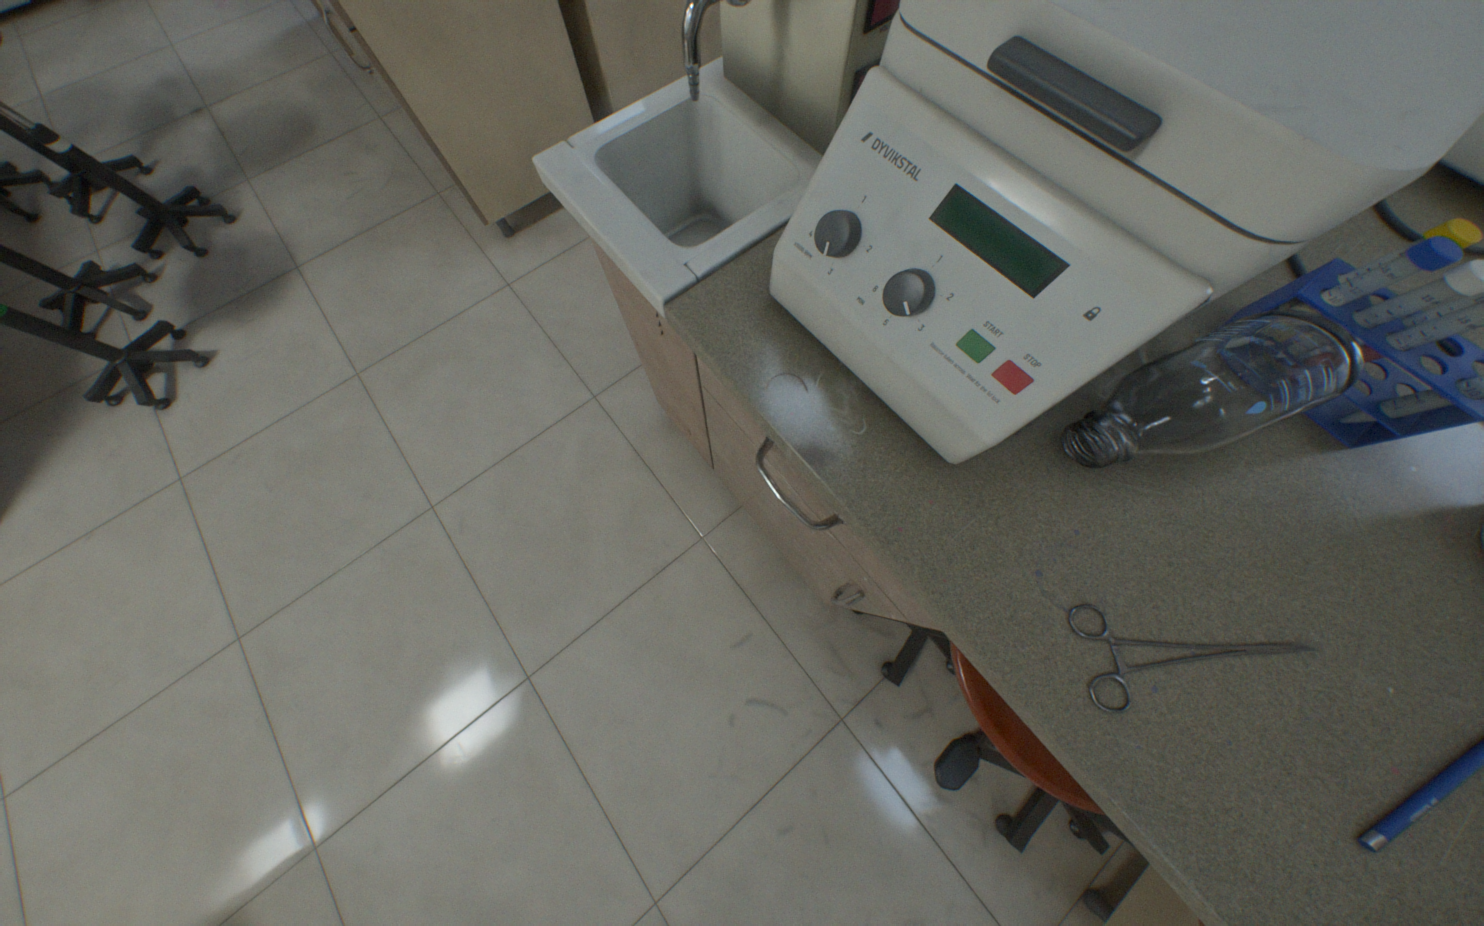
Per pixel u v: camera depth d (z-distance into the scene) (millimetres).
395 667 1091
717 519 1203
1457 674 309
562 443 1288
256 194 1655
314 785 1010
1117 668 314
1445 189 460
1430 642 316
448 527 1209
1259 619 323
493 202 1401
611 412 1319
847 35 382
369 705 1064
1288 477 359
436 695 1068
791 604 1125
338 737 1042
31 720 1066
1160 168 201
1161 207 209
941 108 259
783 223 458
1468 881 271
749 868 944
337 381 1373
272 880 952
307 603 1147
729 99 520
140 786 1015
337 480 1261
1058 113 218
